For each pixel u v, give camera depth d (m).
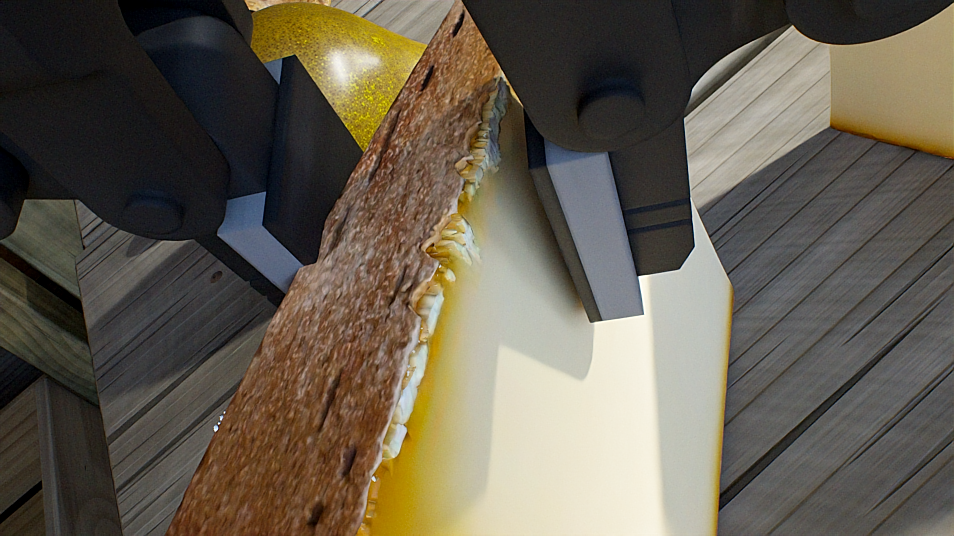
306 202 0.078
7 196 0.067
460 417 0.071
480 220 0.077
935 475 0.140
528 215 0.087
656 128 0.059
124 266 0.344
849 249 0.176
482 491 0.074
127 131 0.058
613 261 0.079
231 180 0.072
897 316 0.161
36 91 0.054
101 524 0.451
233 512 0.064
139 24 0.070
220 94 0.069
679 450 0.133
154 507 0.236
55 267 0.526
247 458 0.067
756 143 0.209
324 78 0.227
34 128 0.057
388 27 0.363
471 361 0.074
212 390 0.258
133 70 0.055
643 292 0.122
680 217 0.080
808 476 0.150
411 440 0.064
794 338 0.169
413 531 0.063
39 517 0.544
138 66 0.056
